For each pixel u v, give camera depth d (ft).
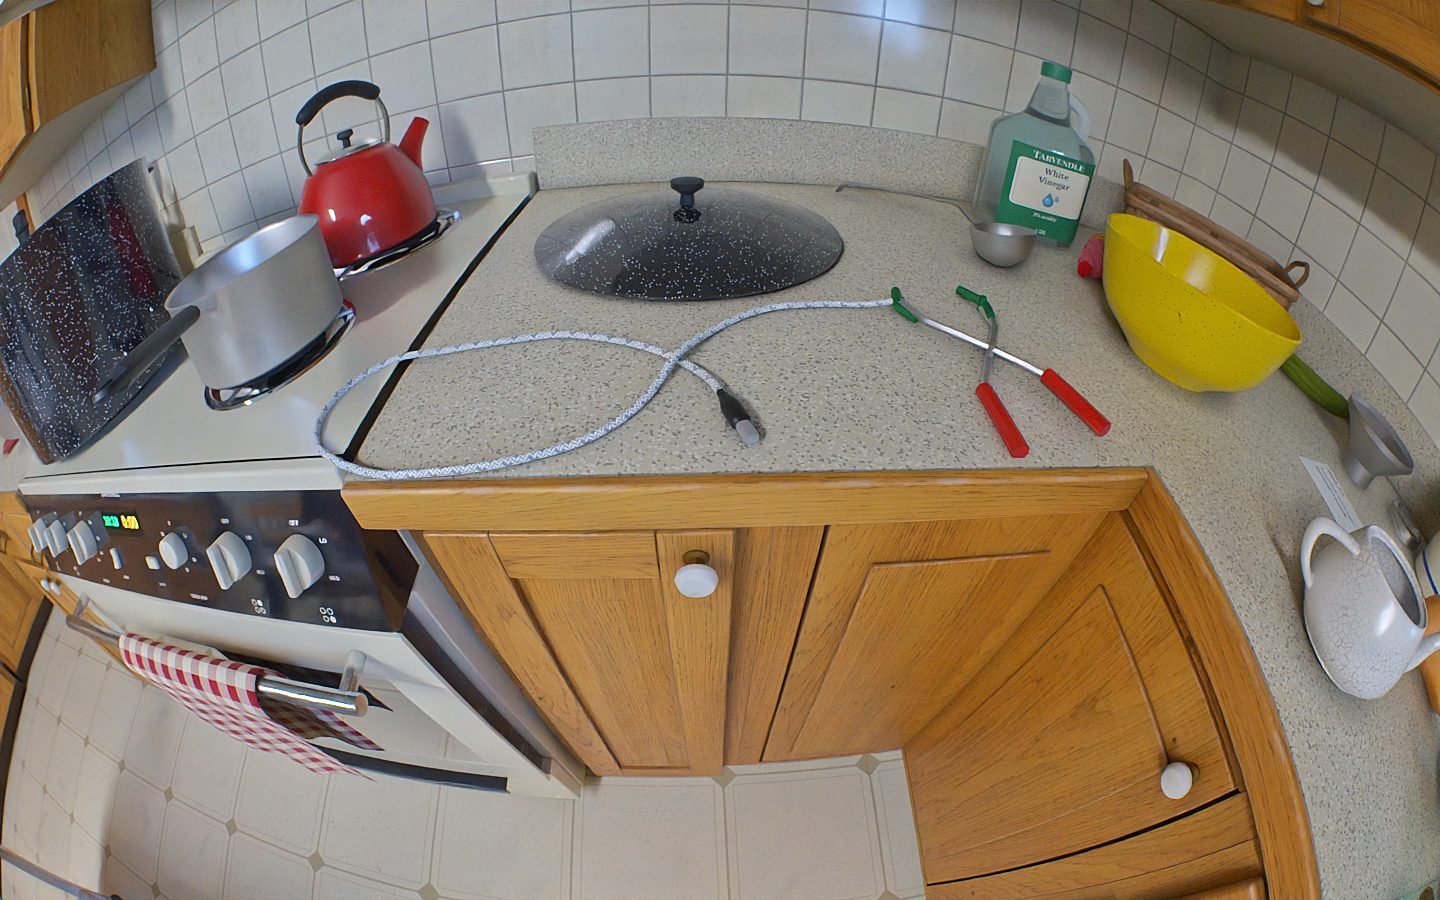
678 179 1.726
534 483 1.010
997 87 2.027
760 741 2.683
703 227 1.659
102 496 0.970
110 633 1.121
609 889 2.717
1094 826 1.253
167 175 1.703
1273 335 0.947
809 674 2.029
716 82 2.071
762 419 1.154
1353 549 0.606
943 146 2.253
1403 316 0.947
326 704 1.180
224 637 1.334
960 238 2.037
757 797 3.198
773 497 1.048
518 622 1.507
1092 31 1.694
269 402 1.162
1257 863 0.587
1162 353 1.278
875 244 1.891
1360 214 1.060
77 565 1.069
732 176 2.384
